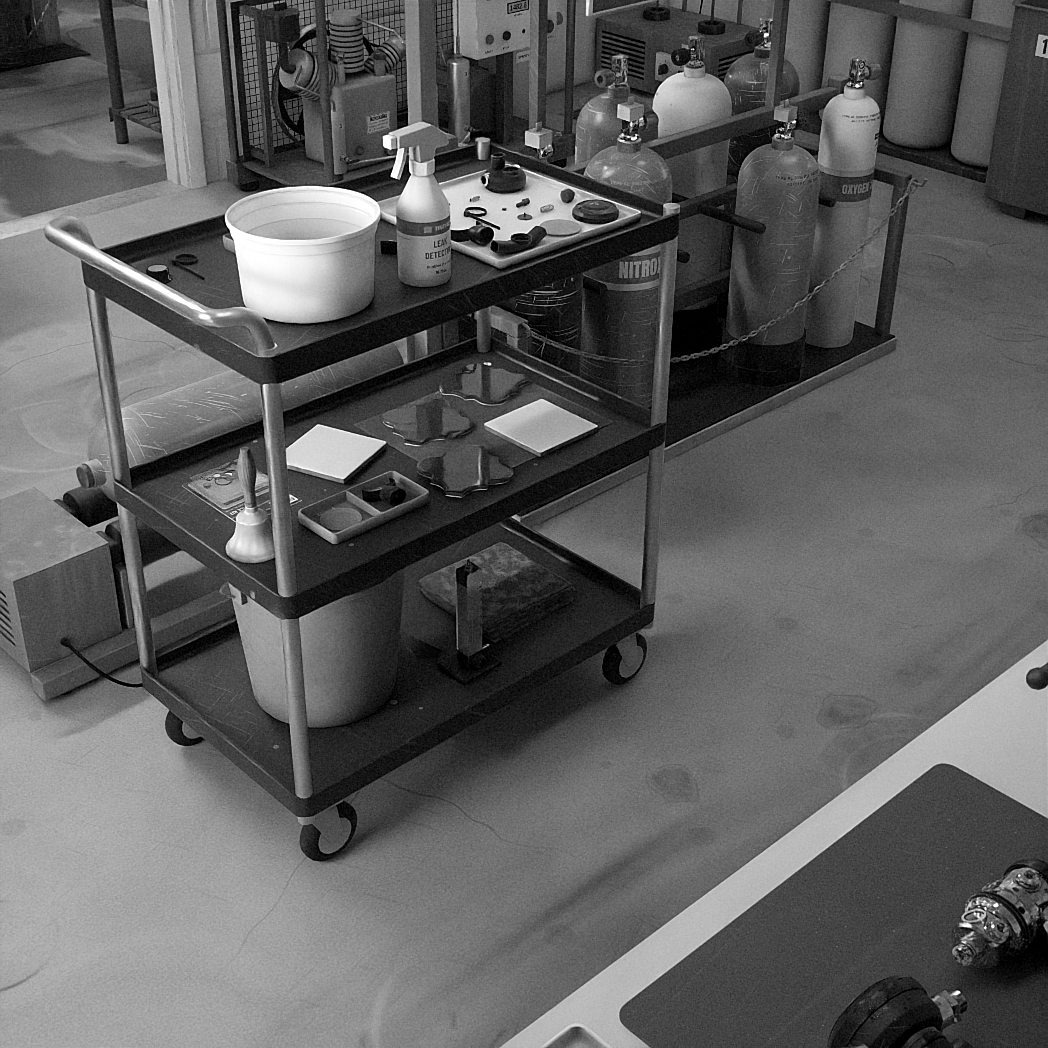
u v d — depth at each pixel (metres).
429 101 2.899
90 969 2.208
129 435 2.757
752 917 1.046
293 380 2.951
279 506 2.006
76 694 2.742
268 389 1.919
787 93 3.739
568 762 2.597
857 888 1.070
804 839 1.115
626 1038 0.963
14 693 2.743
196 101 4.827
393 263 2.207
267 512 2.301
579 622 2.678
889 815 1.133
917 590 3.041
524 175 2.452
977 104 4.981
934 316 4.152
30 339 3.986
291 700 2.169
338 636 2.324
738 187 3.546
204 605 2.880
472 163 2.577
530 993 2.177
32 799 2.509
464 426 2.517
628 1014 0.976
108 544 2.709
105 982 2.188
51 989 2.177
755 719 2.698
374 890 2.343
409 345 3.365
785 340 3.660
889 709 2.724
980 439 3.569
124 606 2.793
